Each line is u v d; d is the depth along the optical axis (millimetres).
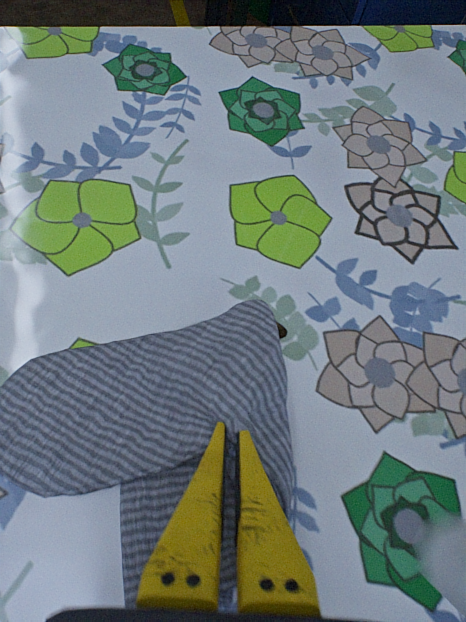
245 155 405
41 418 282
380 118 450
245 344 274
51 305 320
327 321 344
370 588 270
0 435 275
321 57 479
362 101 458
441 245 391
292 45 481
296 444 301
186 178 385
